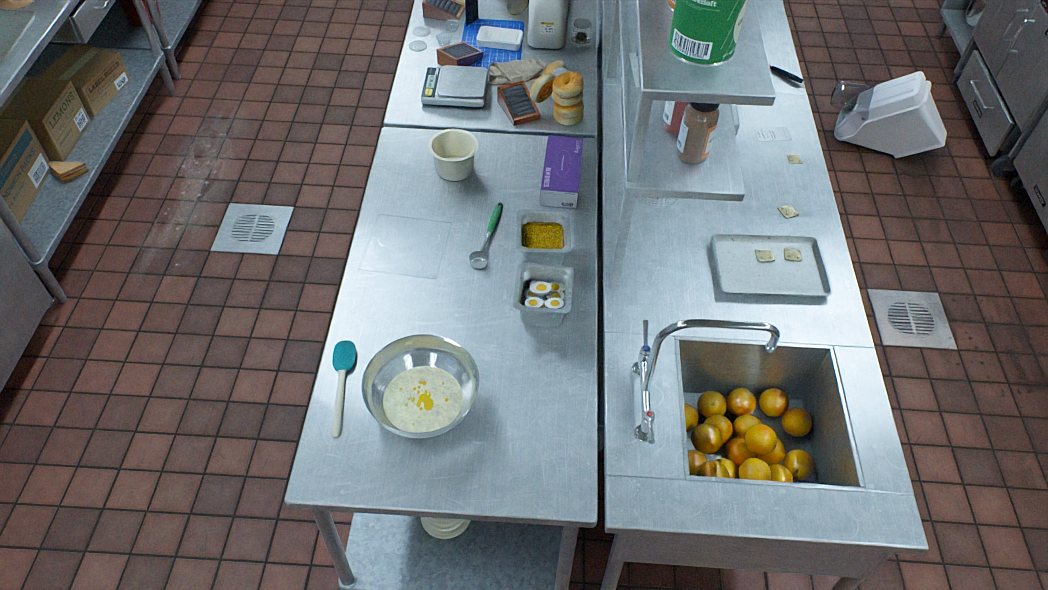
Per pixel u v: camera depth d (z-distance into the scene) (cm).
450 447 207.3
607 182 271.1
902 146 410.1
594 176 272.9
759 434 224.3
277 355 333.4
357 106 437.3
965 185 405.9
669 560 215.3
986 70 420.2
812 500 200.0
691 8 181.2
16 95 359.0
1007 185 406.4
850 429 212.8
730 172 211.4
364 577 250.1
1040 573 281.9
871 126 405.9
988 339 345.4
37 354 331.7
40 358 330.5
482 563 253.5
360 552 255.1
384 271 244.4
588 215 261.1
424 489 199.9
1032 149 380.5
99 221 379.4
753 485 202.3
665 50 193.8
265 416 315.3
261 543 283.2
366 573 250.9
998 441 314.3
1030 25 382.4
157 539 283.5
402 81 304.0
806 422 236.2
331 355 224.7
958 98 450.6
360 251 249.4
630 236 255.5
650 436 197.4
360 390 217.6
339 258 367.9
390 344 214.9
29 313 316.8
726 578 278.3
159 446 306.2
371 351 225.8
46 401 317.8
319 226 380.1
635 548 210.7
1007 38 400.7
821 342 230.6
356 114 432.8
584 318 234.5
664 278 244.7
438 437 209.1
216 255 367.4
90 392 320.9
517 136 285.2
